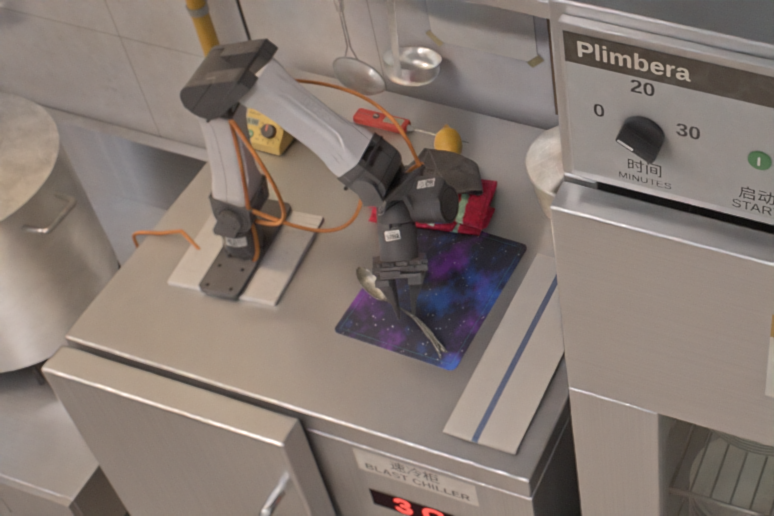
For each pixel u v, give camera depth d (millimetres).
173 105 2645
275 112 1778
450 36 2218
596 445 1652
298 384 1903
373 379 1908
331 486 2022
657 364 1474
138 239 2826
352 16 2269
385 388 1897
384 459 1889
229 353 1943
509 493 1832
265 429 1855
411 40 2261
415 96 2365
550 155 2140
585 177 1336
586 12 1188
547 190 2154
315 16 2302
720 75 1170
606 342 1478
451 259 2067
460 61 2257
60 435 2477
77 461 2437
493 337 1948
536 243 2093
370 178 1820
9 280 2359
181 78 2570
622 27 1184
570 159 1324
